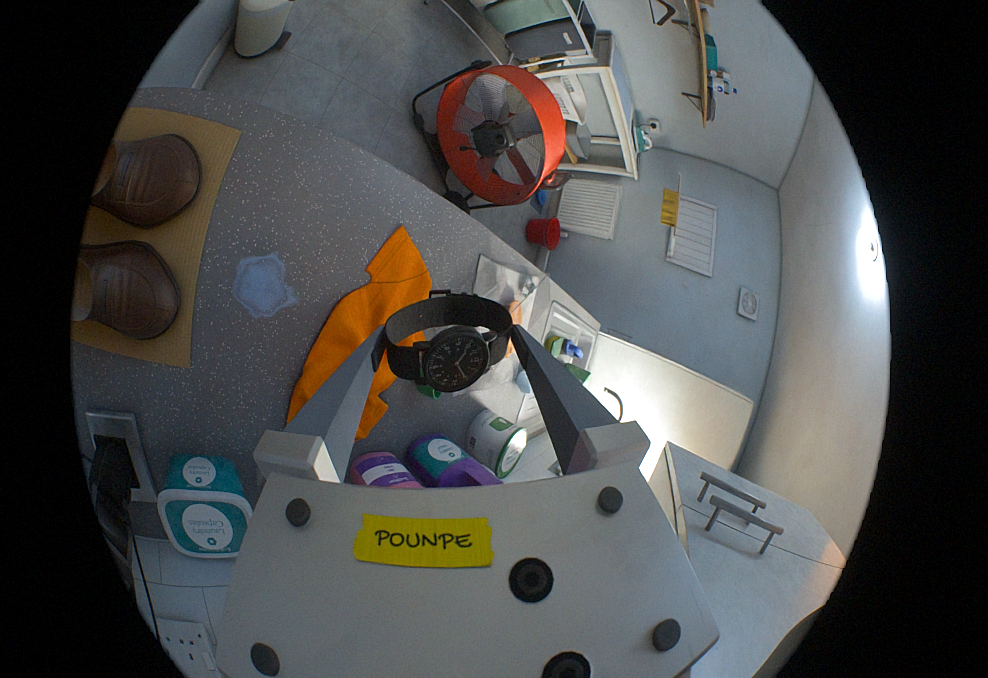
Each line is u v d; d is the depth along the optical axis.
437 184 1.396
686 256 1.622
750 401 0.956
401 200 0.372
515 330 0.151
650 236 1.829
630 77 1.148
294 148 0.218
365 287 0.372
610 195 1.970
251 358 0.256
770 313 1.110
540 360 0.118
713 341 1.477
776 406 0.878
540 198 2.252
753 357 1.224
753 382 1.212
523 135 1.027
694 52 0.573
